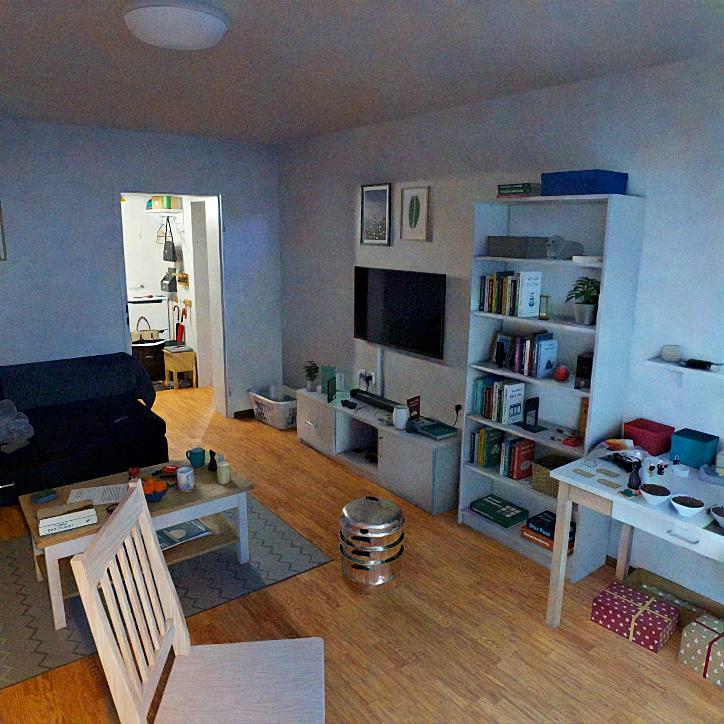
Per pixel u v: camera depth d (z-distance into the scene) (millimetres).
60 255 4308
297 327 5348
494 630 2556
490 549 3218
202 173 4855
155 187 4630
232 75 2858
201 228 6117
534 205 3137
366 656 2391
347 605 2721
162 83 3019
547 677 2280
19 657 2334
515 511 3351
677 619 2533
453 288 3735
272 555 3126
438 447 3483
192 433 4994
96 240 4443
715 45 2271
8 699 2125
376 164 4186
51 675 2250
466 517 3475
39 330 4311
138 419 4007
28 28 2168
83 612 2626
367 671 2308
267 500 3775
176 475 3034
